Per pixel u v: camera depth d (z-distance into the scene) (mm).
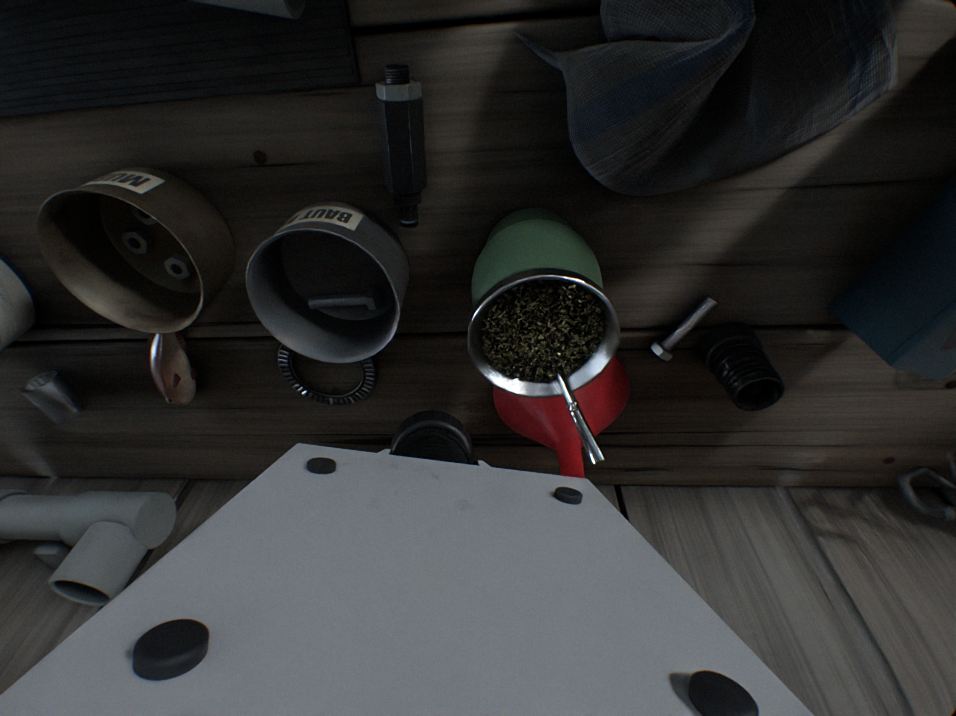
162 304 345
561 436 349
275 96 271
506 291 229
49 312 389
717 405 407
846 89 247
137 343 407
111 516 405
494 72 256
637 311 349
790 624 377
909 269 285
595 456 233
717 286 331
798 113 247
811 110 250
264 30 247
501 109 268
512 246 247
